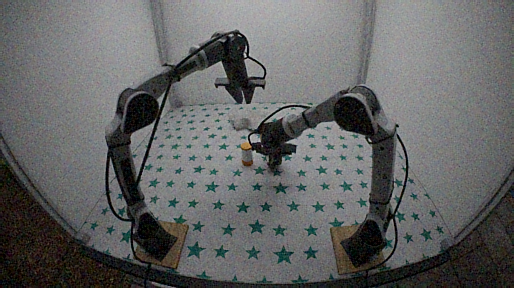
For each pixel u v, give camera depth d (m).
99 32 0.549
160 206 0.603
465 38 0.303
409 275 0.355
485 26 0.205
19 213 1.274
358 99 0.253
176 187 0.678
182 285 0.391
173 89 1.234
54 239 1.157
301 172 0.719
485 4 0.168
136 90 0.281
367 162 0.737
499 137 0.237
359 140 0.872
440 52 0.436
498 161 0.239
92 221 0.524
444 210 0.447
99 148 0.635
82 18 0.441
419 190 0.574
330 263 0.423
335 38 0.979
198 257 0.458
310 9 0.894
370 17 0.835
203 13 0.941
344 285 0.369
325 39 0.991
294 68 1.121
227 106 1.248
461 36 0.317
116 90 0.721
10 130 0.247
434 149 0.529
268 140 0.471
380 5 0.740
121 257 0.433
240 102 0.602
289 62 1.101
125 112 0.266
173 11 0.927
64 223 0.403
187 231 0.524
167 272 0.419
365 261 0.378
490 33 0.196
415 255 0.381
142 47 0.875
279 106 1.214
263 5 0.904
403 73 0.690
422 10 0.461
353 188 0.630
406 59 0.649
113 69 0.682
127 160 0.313
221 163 0.783
